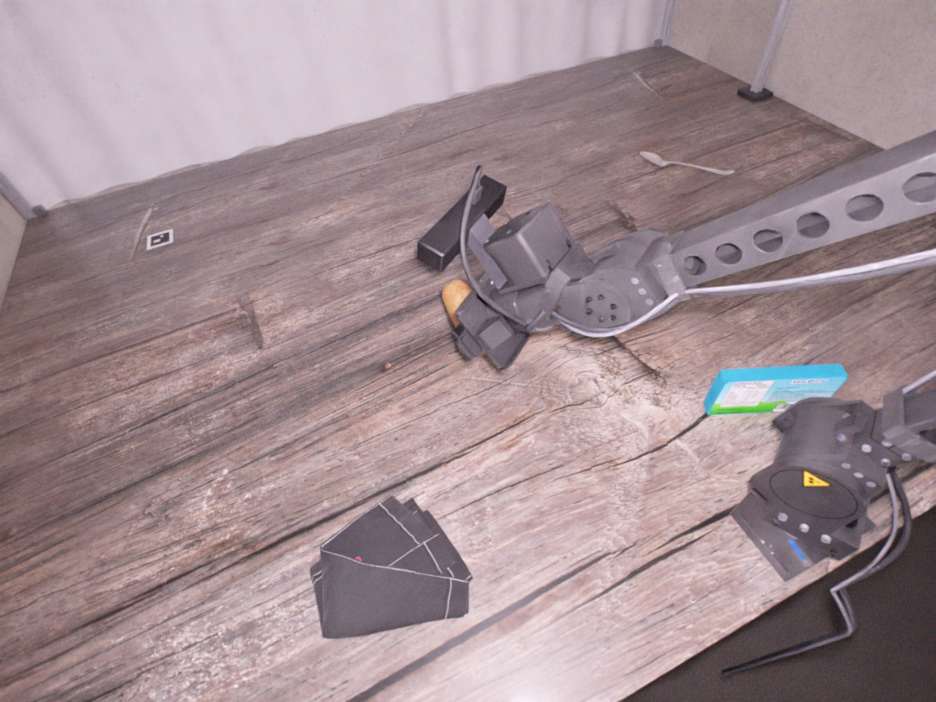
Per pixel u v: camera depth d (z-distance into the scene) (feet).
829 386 1.925
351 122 4.099
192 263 3.022
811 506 1.385
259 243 3.104
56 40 2.976
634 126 3.731
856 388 2.121
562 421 2.121
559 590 1.691
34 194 3.478
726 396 1.974
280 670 1.593
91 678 1.611
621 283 1.293
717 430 2.040
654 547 1.760
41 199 3.524
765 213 1.019
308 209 3.312
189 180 3.684
